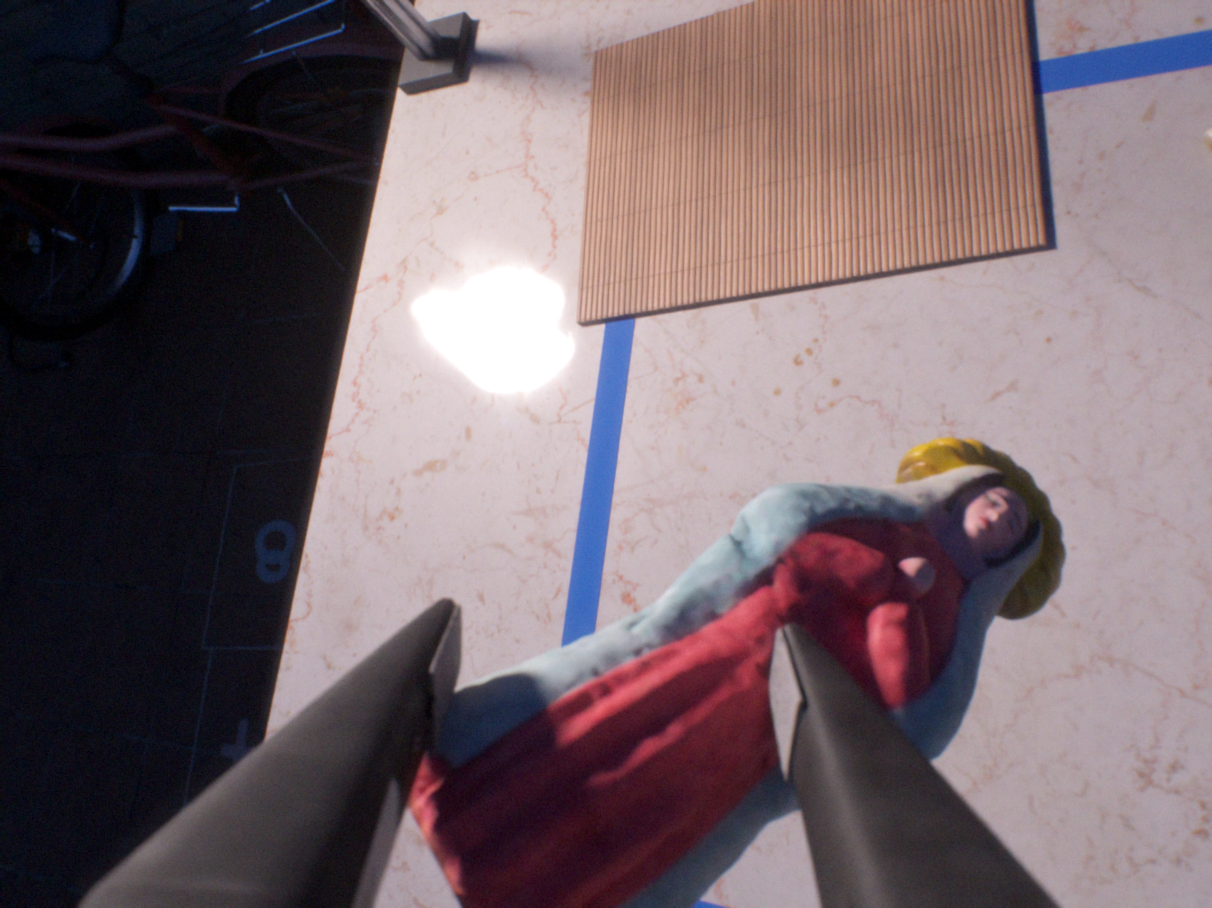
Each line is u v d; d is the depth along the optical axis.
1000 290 0.516
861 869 0.133
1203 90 0.495
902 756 0.155
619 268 0.634
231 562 1.887
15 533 2.253
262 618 1.807
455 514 0.647
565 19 0.728
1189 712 0.425
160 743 1.843
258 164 1.860
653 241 0.627
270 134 1.591
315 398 1.903
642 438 0.595
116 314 2.245
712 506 0.560
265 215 2.140
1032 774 0.447
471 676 0.606
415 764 0.167
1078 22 0.537
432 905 0.575
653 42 0.674
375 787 0.144
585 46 0.710
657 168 0.642
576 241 0.663
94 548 2.099
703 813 0.190
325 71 1.460
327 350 1.925
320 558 0.694
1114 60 0.521
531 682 0.196
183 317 2.178
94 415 2.235
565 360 0.639
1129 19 0.524
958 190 0.538
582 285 0.645
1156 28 0.516
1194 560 0.440
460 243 0.715
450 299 0.704
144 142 1.671
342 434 0.718
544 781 0.178
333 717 0.156
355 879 0.131
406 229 0.746
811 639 0.192
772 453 0.552
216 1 1.797
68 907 1.837
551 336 0.651
